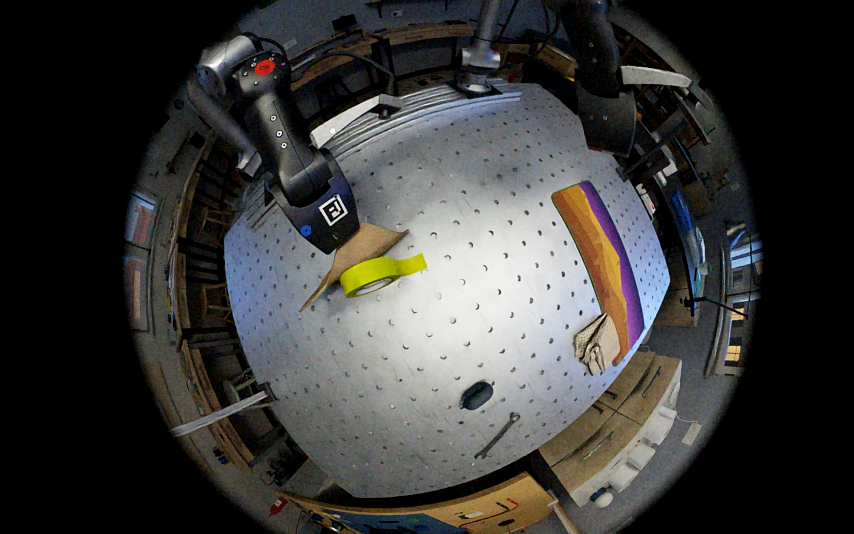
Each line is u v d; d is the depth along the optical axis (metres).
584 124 0.137
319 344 0.311
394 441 0.276
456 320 0.327
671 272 0.831
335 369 0.303
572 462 0.281
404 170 0.377
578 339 0.313
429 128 0.402
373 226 0.258
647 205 0.465
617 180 0.403
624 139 0.108
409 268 0.335
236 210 0.930
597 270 0.345
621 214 0.383
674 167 0.318
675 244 0.385
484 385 0.279
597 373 0.304
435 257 0.345
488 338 0.322
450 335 0.322
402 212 0.359
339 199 0.185
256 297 0.319
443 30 0.727
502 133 0.405
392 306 0.329
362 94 1.385
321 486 0.284
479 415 0.293
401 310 0.328
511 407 0.296
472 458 0.268
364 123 0.359
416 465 0.261
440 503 0.220
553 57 0.438
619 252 0.355
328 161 0.161
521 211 0.365
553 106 0.452
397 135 0.396
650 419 0.185
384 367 0.309
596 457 0.229
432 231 0.353
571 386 0.306
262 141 0.095
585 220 0.365
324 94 1.115
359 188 0.368
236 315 0.305
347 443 0.266
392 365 0.310
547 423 0.284
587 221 0.365
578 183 0.384
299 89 0.867
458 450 0.274
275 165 0.117
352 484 0.227
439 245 0.349
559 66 0.463
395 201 0.363
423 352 0.316
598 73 0.075
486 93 0.382
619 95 0.079
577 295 0.337
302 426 0.264
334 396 0.291
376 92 1.385
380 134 0.379
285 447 0.654
